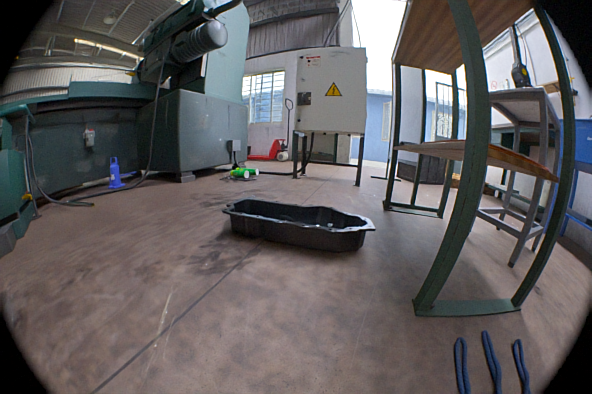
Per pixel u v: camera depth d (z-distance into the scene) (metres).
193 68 1.279
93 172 1.017
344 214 0.575
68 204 0.631
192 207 0.791
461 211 0.197
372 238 0.579
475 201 0.184
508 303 0.183
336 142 3.171
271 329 0.254
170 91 1.514
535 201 0.223
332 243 0.462
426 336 0.206
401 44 0.471
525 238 0.254
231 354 0.197
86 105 0.739
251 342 0.224
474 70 0.128
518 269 0.274
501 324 0.150
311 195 1.082
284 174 1.740
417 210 0.879
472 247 0.467
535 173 0.132
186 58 1.063
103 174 1.132
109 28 1.790
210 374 0.156
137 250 0.405
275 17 2.744
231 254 0.463
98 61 2.221
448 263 0.222
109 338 0.137
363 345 0.218
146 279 0.309
